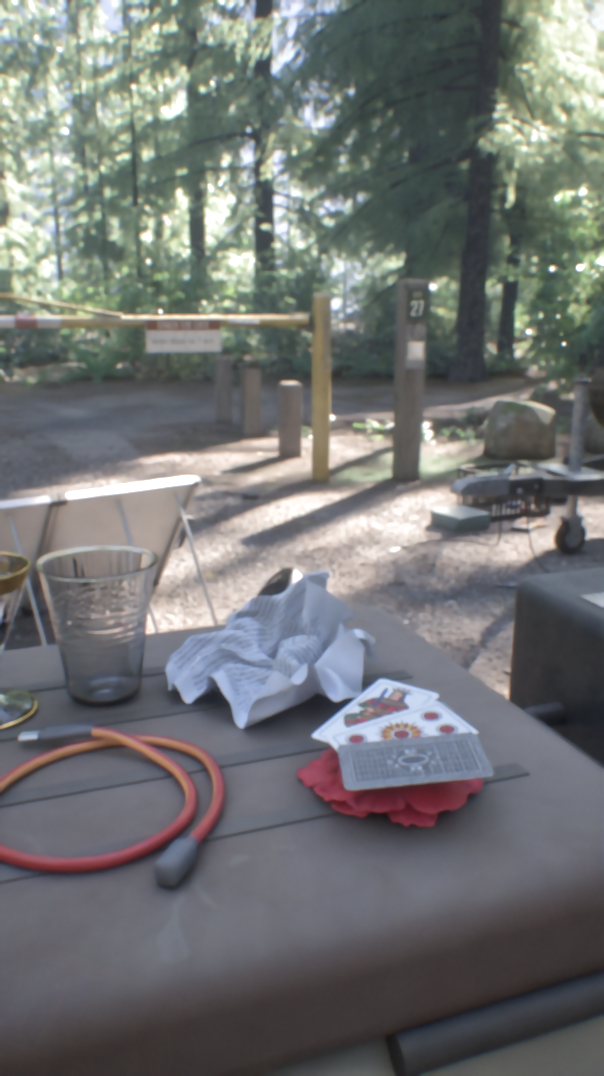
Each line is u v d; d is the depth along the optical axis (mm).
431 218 12298
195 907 408
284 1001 384
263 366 14902
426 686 646
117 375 13303
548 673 806
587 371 10034
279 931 394
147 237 28837
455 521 4350
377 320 15207
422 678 660
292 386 6375
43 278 36875
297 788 509
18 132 33610
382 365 13705
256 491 5112
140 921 399
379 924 404
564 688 785
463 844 456
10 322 4729
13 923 397
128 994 364
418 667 680
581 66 13115
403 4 11391
